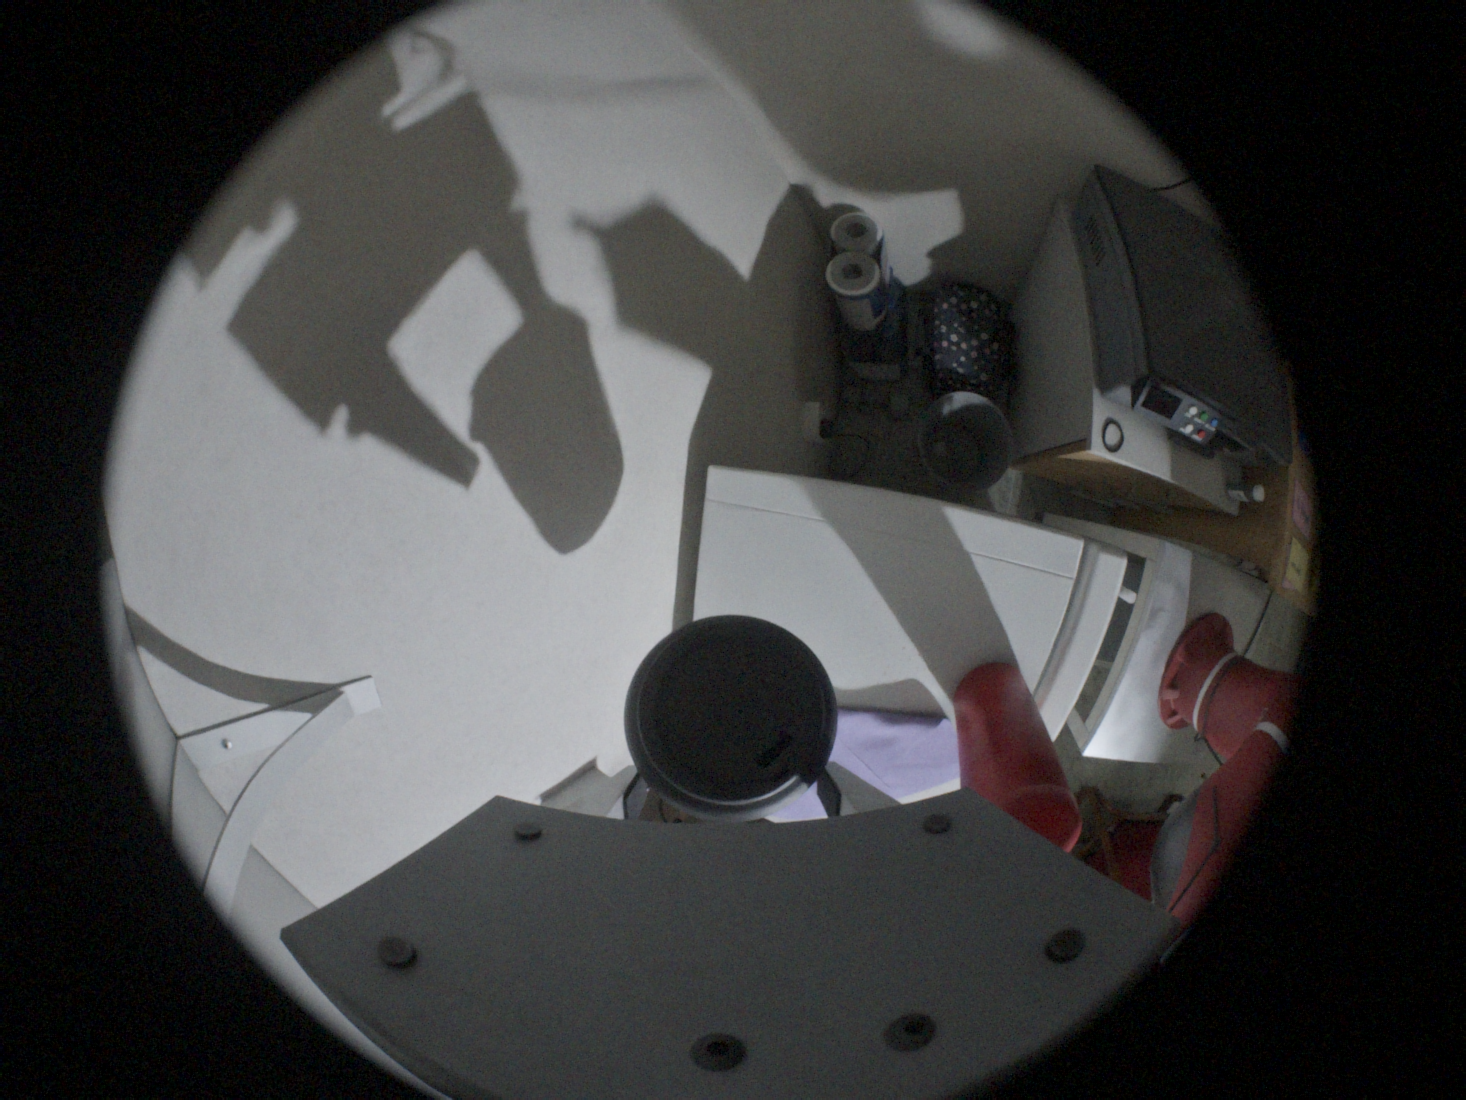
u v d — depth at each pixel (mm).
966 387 686
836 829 59
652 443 350
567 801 309
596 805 102
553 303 210
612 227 223
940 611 280
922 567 284
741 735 129
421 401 156
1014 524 234
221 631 59
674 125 213
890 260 667
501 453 215
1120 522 567
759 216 409
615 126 167
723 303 394
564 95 112
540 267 189
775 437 631
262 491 82
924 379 891
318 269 67
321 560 120
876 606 312
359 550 141
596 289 237
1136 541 298
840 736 345
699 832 63
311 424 100
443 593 196
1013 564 239
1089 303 247
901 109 197
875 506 299
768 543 360
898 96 172
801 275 596
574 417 261
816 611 344
